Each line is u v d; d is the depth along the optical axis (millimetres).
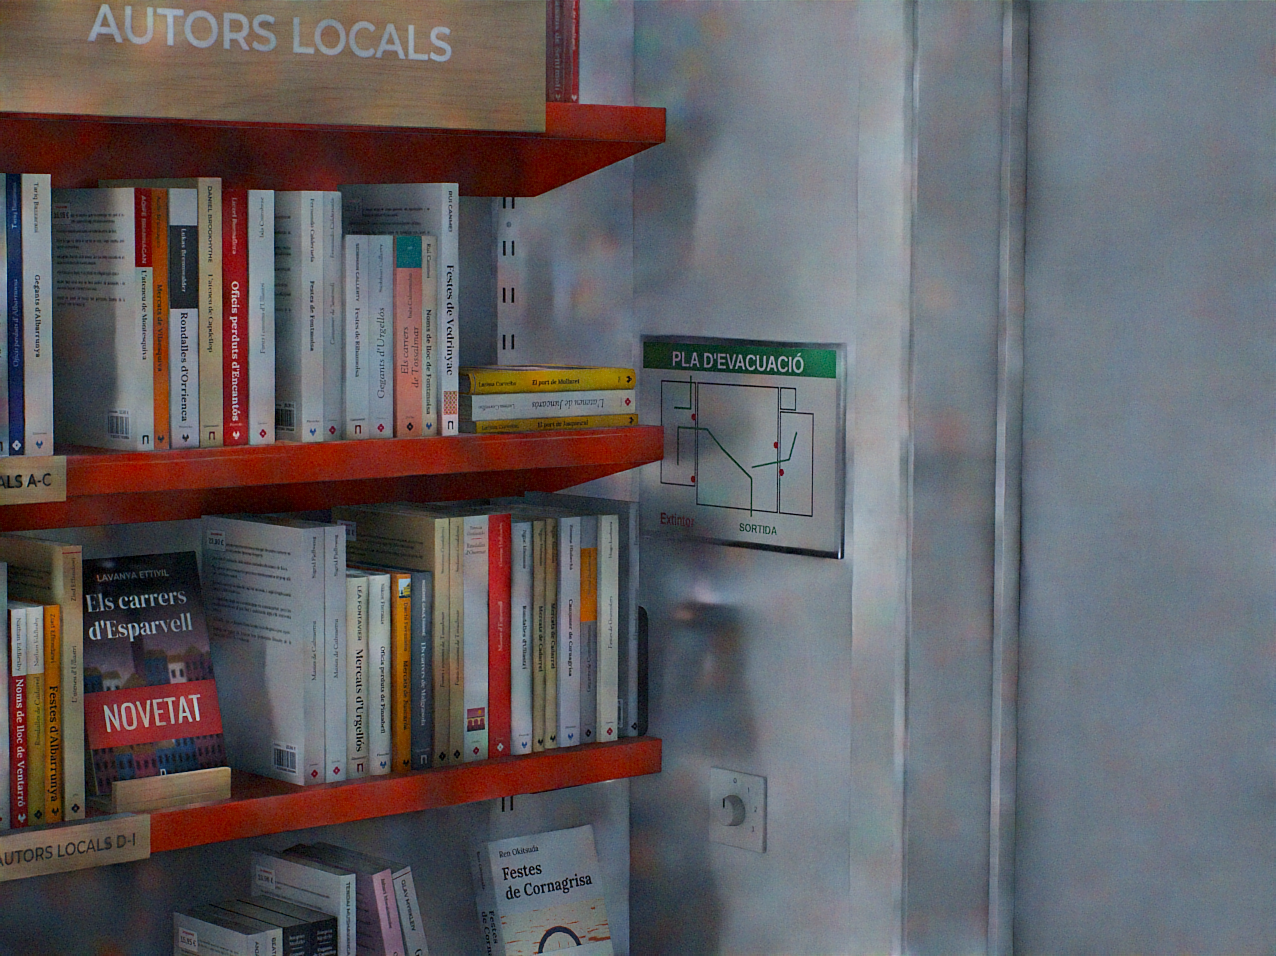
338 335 2667
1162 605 2891
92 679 2561
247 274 2596
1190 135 2835
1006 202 2979
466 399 2783
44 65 2403
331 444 2642
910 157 2899
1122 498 2922
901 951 2970
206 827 2577
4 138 2659
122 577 2602
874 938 2977
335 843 3001
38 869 2458
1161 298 2872
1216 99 2810
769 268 3064
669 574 3208
